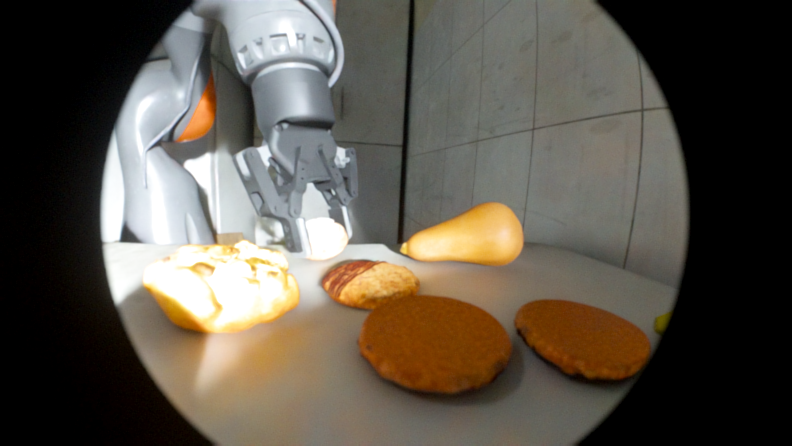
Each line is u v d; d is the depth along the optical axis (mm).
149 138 464
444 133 843
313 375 106
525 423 83
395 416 88
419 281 200
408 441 78
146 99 435
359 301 163
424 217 1025
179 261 126
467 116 691
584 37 326
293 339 130
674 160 221
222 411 80
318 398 94
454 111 770
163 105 465
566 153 378
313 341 129
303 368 109
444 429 83
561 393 97
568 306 149
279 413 84
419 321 130
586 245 342
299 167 227
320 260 251
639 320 150
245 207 1207
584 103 341
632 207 277
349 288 172
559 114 388
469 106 680
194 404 79
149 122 455
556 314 139
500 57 537
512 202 508
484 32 594
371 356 105
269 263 161
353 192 294
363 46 1152
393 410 90
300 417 84
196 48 449
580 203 354
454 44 762
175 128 512
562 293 199
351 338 134
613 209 303
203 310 108
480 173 627
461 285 211
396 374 95
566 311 143
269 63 207
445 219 826
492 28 559
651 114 245
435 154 920
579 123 352
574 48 347
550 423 82
